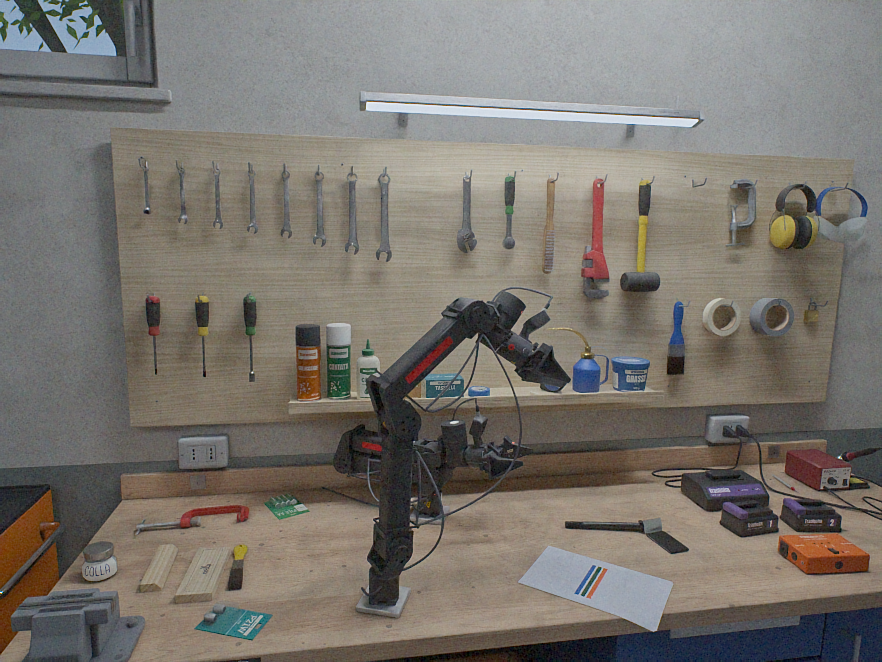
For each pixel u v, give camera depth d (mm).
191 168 1523
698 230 1789
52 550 1600
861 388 2019
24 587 1455
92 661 1007
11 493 1556
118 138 1484
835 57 1811
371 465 1600
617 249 1754
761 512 1501
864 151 1879
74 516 1643
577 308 1763
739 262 1829
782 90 1799
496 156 1650
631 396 1688
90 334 1577
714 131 1783
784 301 1812
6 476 1596
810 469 1790
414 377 1137
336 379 1589
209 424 1667
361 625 1132
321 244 1608
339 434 1736
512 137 1683
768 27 1760
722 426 1900
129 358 1571
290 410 1529
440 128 1646
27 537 1472
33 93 1450
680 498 1706
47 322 1554
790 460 1869
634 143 1747
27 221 1509
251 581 1269
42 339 1559
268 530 1486
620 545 1441
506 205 1651
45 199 1508
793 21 1770
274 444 1708
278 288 1607
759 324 1813
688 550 1417
